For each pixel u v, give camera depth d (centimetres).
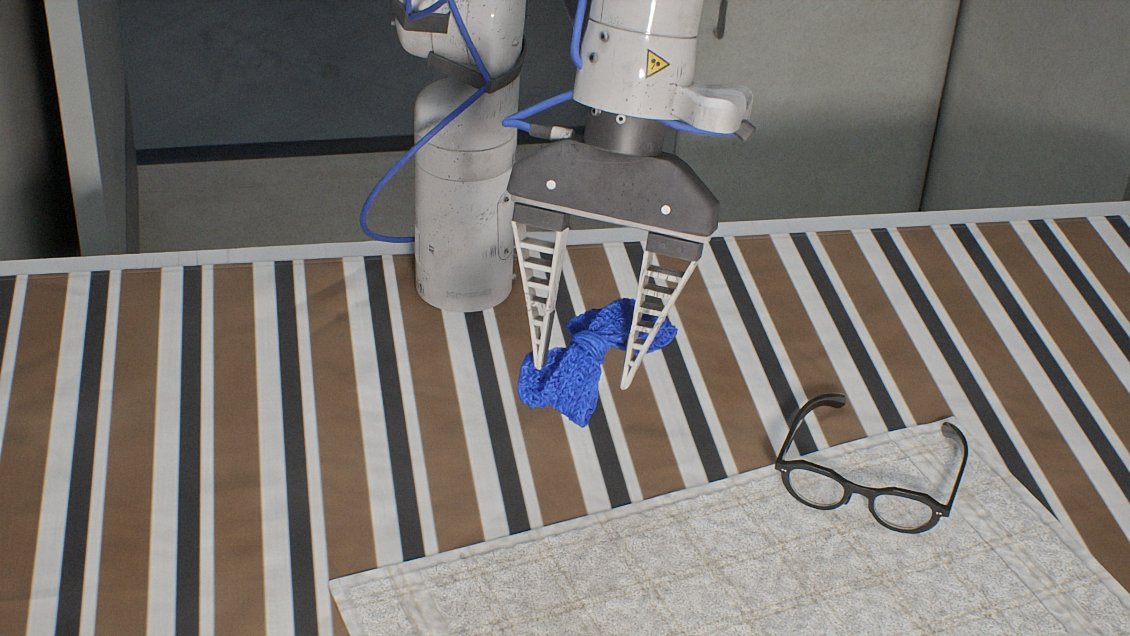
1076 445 144.7
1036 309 161.2
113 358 148.5
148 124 357.2
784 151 309.6
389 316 155.5
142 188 336.3
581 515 134.7
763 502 136.4
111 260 161.4
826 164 313.0
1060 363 154.3
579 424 112.0
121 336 151.2
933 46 302.2
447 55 142.2
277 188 338.6
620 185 108.4
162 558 128.6
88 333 151.3
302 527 132.1
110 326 152.3
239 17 400.3
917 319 159.0
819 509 135.8
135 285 157.7
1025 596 129.0
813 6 292.9
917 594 128.7
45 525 131.0
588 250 166.0
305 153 349.7
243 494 134.9
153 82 372.3
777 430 144.6
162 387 145.5
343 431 141.8
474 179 148.2
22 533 130.1
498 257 154.5
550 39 398.2
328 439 140.9
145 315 153.9
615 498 136.6
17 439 139.1
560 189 109.5
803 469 134.0
